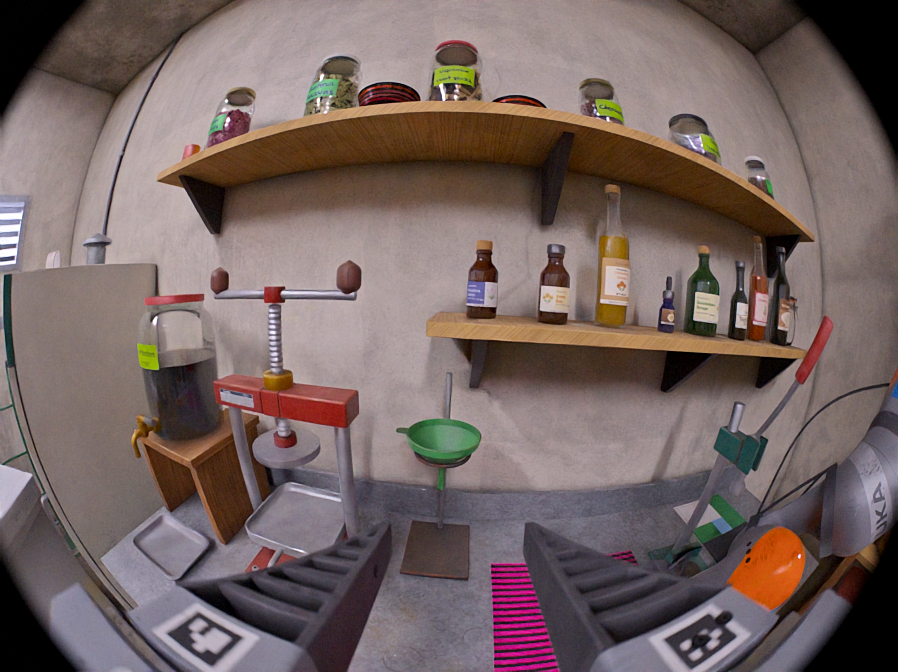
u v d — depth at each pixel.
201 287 0.661
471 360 0.571
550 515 0.657
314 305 0.639
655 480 0.638
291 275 0.633
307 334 0.651
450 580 0.479
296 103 0.562
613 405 0.617
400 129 0.426
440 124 0.408
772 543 0.108
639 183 0.510
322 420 0.388
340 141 0.458
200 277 0.657
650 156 0.380
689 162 0.344
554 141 0.422
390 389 0.654
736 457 0.330
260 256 0.633
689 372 0.489
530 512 0.659
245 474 0.444
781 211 0.305
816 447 0.404
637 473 0.639
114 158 0.623
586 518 0.646
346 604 0.052
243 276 0.644
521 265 0.589
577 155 0.458
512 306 0.604
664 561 0.278
